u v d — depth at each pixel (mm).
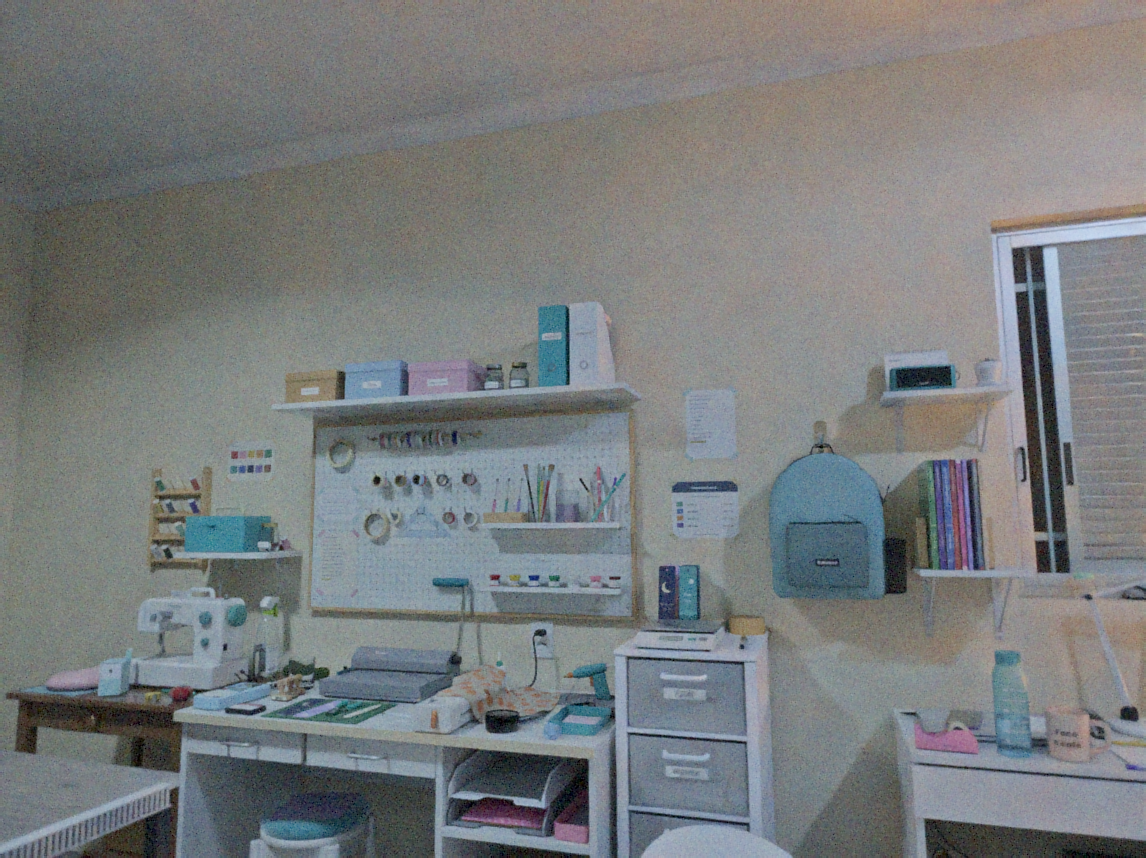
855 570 1964
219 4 2093
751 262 2320
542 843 1779
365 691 2211
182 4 2092
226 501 2817
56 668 2976
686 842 1654
